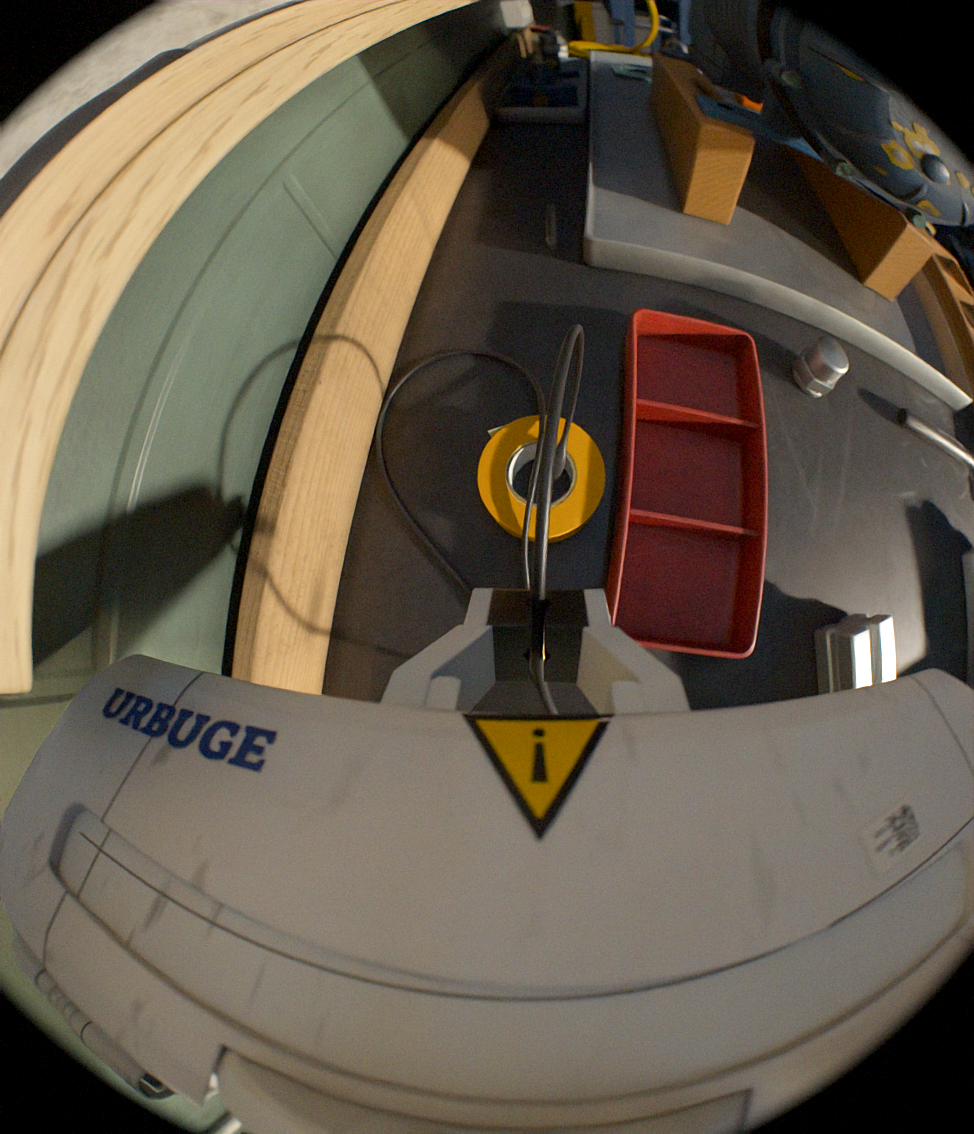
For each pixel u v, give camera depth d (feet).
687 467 0.660
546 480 0.279
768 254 0.641
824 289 0.600
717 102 0.338
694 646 0.570
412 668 0.244
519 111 0.793
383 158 0.600
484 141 0.869
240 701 0.188
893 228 0.307
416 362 0.801
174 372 0.387
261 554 0.567
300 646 0.671
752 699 0.600
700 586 0.637
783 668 0.592
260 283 0.472
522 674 0.304
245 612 0.565
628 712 0.196
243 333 0.481
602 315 0.728
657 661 0.228
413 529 0.751
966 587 0.442
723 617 0.622
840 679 0.485
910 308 0.509
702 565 0.640
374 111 0.478
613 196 0.742
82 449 0.286
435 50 0.480
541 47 0.673
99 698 0.180
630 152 0.748
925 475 0.518
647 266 0.679
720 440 0.649
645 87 0.774
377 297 0.663
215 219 0.333
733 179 0.502
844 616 0.567
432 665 0.245
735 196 0.553
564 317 0.745
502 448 0.665
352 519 0.792
